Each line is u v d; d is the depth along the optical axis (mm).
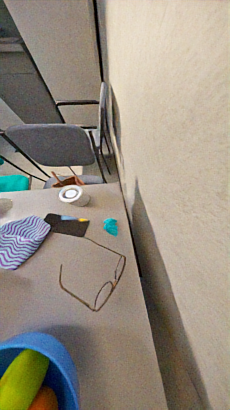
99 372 180
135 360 186
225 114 96
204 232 141
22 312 216
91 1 705
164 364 283
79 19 762
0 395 131
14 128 419
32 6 702
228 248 113
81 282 239
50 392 155
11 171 1315
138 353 190
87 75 1051
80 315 214
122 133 586
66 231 286
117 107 605
